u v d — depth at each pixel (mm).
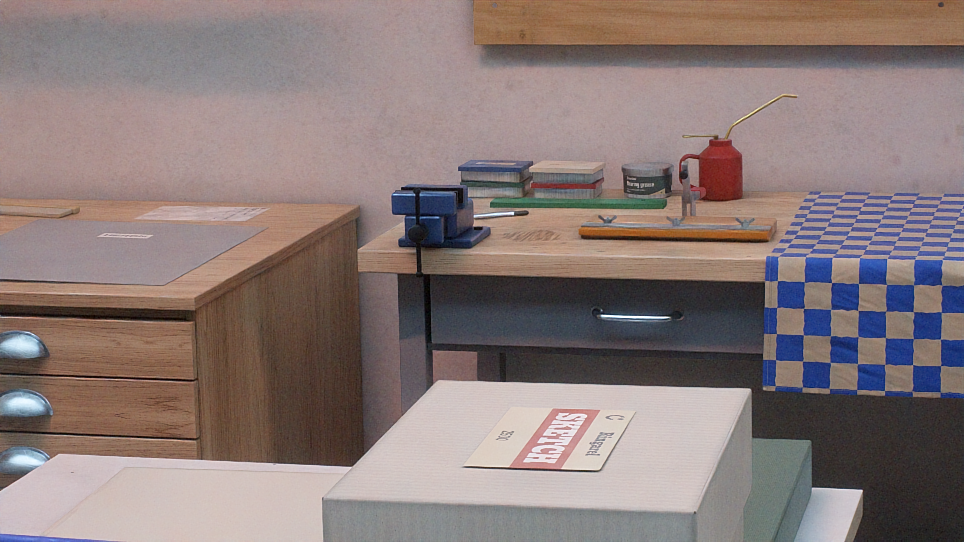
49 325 3831
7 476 3897
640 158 4448
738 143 4400
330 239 4435
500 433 1707
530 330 3934
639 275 3817
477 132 4512
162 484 2564
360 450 4646
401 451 1670
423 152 4544
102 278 3903
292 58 4571
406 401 4009
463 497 1556
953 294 3700
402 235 4035
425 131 4536
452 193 3831
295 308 4252
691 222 3966
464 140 4521
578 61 4443
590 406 1780
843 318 3747
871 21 4272
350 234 4552
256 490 2534
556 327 3923
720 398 1796
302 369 4297
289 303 4220
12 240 4238
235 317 3959
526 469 1620
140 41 4637
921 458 4426
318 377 4386
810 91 4352
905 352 3734
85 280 3887
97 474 2632
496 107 4495
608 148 4459
